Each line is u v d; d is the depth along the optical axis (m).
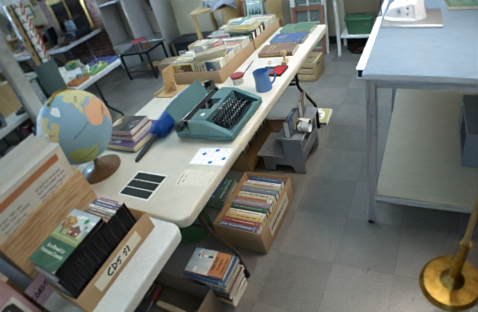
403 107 2.113
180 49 4.276
